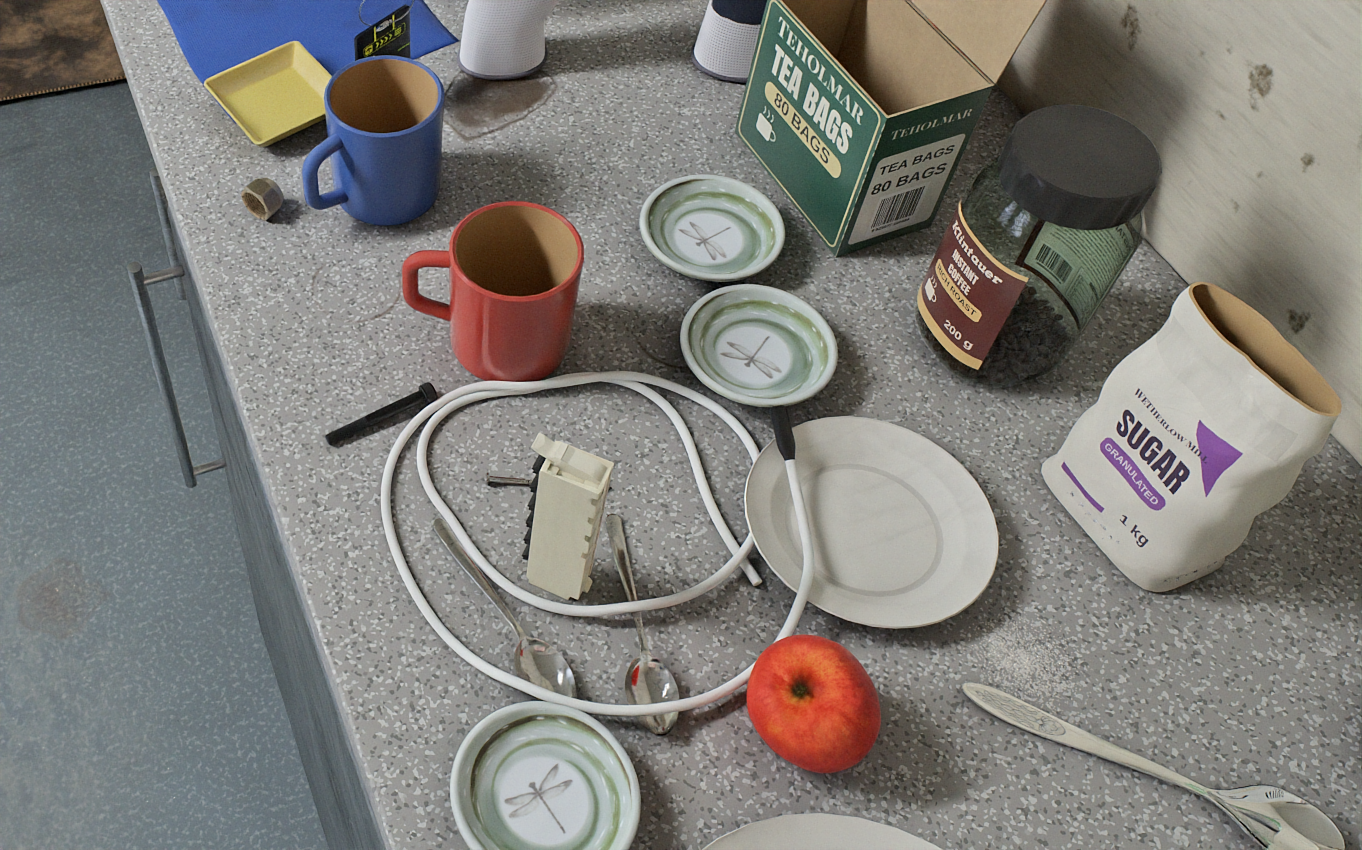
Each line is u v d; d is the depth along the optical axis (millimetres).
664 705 724
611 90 1043
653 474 830
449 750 731
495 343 838
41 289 2146
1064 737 712
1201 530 713
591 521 708
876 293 906
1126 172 732
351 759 807
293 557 811
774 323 883
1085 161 739
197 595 1797
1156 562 745
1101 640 747
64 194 2274
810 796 705
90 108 2403
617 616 773
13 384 2033
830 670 679
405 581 790
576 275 809
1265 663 734
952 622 759
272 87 1060
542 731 722
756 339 877
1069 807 694
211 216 987
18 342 2082
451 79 1062
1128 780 700
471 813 696
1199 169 863
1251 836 670
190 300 1134
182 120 1052
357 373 891
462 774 703
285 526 823
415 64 935
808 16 935
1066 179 732
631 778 693
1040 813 693
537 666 755
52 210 2253
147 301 1114
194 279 996
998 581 773
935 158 875
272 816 1611
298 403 879
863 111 843
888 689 737
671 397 864
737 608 772
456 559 798
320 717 988
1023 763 709
